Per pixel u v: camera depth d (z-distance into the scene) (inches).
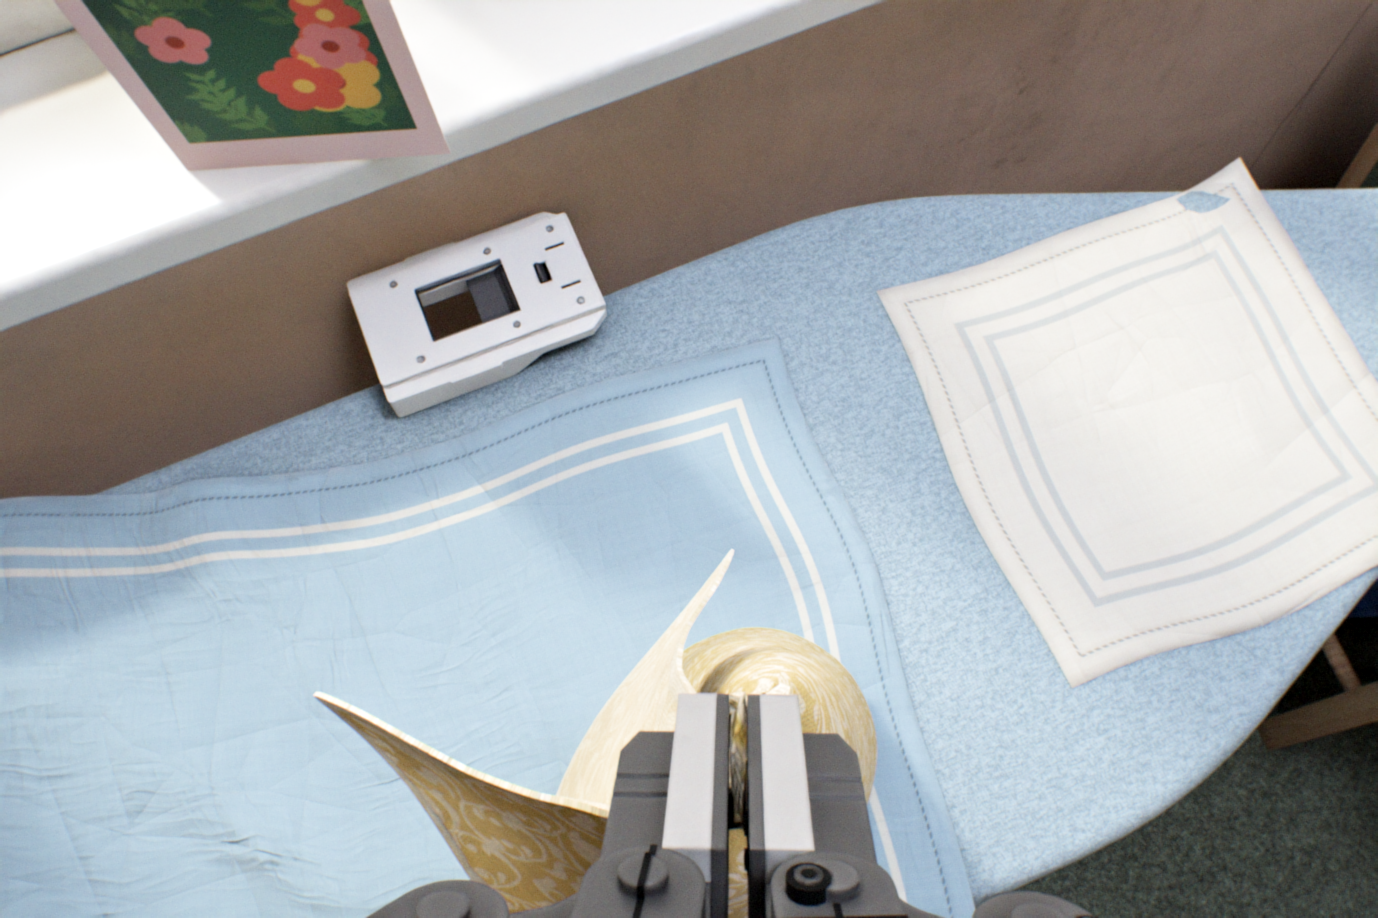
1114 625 23.57
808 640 22.45
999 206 27.03
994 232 26.80
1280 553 23.90
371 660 23.98
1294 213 26.61
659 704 8.78
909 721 23.09
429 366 24.94
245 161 20.64
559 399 25.80
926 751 22.87
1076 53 29.76
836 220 27.10
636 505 24.91
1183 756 22.68
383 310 25.39
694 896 4.39
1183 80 33.52
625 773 5.59
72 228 20.52
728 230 30.82
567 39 21.43
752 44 22.23
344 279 25.91
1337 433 24.74
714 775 5.27
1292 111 38.74
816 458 25.05
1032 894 4.38
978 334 25.91
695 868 4.56
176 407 27.87
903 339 25.95
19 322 21.03
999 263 26.48
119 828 23.08
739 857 8.47
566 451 25.37
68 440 27.30
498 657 23.92
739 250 26.96
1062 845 22.23
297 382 29.05
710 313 26.42
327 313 26.85
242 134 19.90
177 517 24.94
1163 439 24.83
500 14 21.70
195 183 20.73
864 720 18.84
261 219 21.12
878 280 26.51
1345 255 26.19
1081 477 24.68
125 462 29.21
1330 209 26.61
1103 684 23.22
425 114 19.60
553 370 26.12
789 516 24.64
